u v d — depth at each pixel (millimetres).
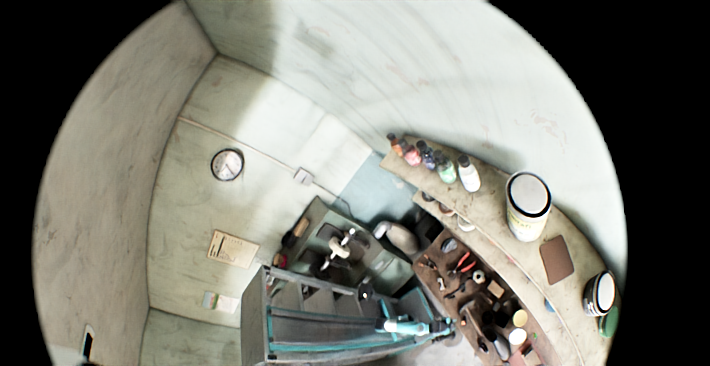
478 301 925
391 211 1881
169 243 1241
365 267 1561
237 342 2114
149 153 617
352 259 1703
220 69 616
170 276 1431
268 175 1257
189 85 557
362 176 1515
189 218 1205
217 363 1700
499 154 292
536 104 75
